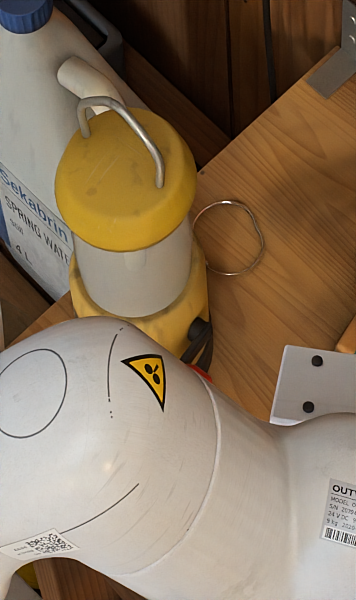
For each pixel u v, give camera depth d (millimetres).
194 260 1108
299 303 1207
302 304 1206
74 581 1403
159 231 1017
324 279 1216
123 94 1364
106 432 573
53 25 1329
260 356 1187
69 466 573
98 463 572
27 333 1211
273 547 641
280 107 1299
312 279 1217
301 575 648
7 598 1093
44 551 598
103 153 1026
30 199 1386
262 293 1214
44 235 1411
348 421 665
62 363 583
